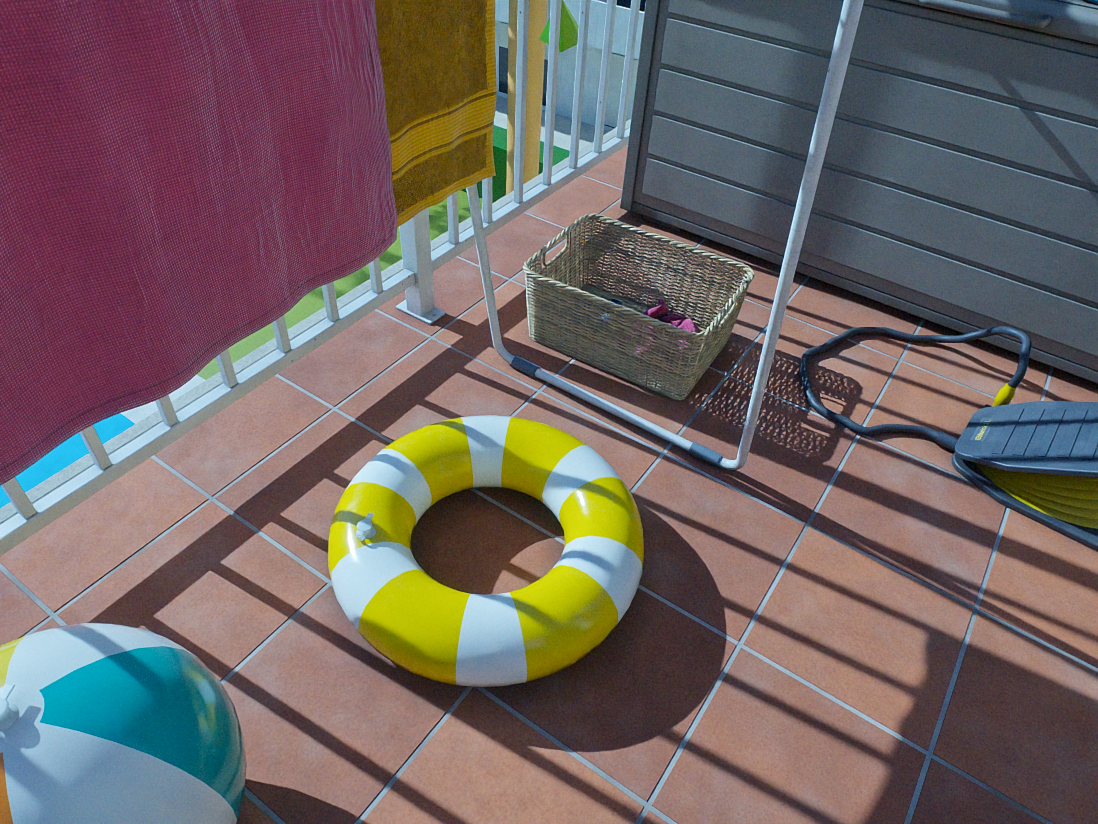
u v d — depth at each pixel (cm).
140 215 36.4
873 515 119.1
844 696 97.0
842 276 159.7
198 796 65.3
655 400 136.0
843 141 144.2
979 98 127.7
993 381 144.6
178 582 104.3
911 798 88.2
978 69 125.5
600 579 95.3
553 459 110.2
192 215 39.0
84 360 38.4
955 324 151.5
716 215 168.2
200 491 116.1
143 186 36.1
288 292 47.2
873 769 90.4
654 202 175.9
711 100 154.5
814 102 143.3
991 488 122.8
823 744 92.4
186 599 102.5
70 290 36.4
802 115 145.8
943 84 129.9
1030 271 137.9
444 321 149.7
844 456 128.3
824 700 96.5
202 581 104.6
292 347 125.3
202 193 38.8
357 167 46.9
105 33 32.0
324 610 102.3
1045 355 144.8
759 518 117.5
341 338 144.3
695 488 121.3
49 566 105.1
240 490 116.5
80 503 113.2
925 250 146.9
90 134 33.0
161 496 114.9
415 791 86.2
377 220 50.6
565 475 108.6
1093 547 115.8
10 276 33.7
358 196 47.9
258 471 119.5
